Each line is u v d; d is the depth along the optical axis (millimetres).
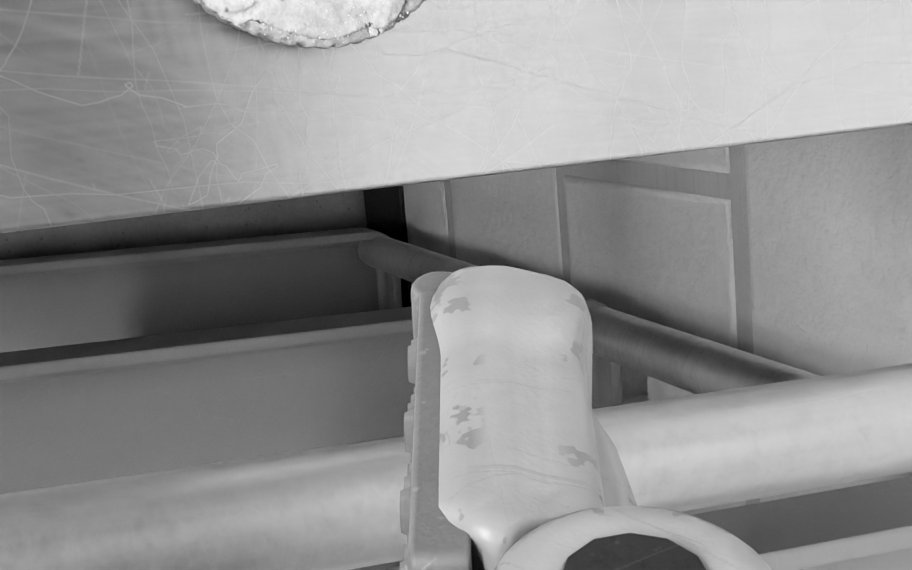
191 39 282
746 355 601
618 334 689
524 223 924
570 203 852
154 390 683
